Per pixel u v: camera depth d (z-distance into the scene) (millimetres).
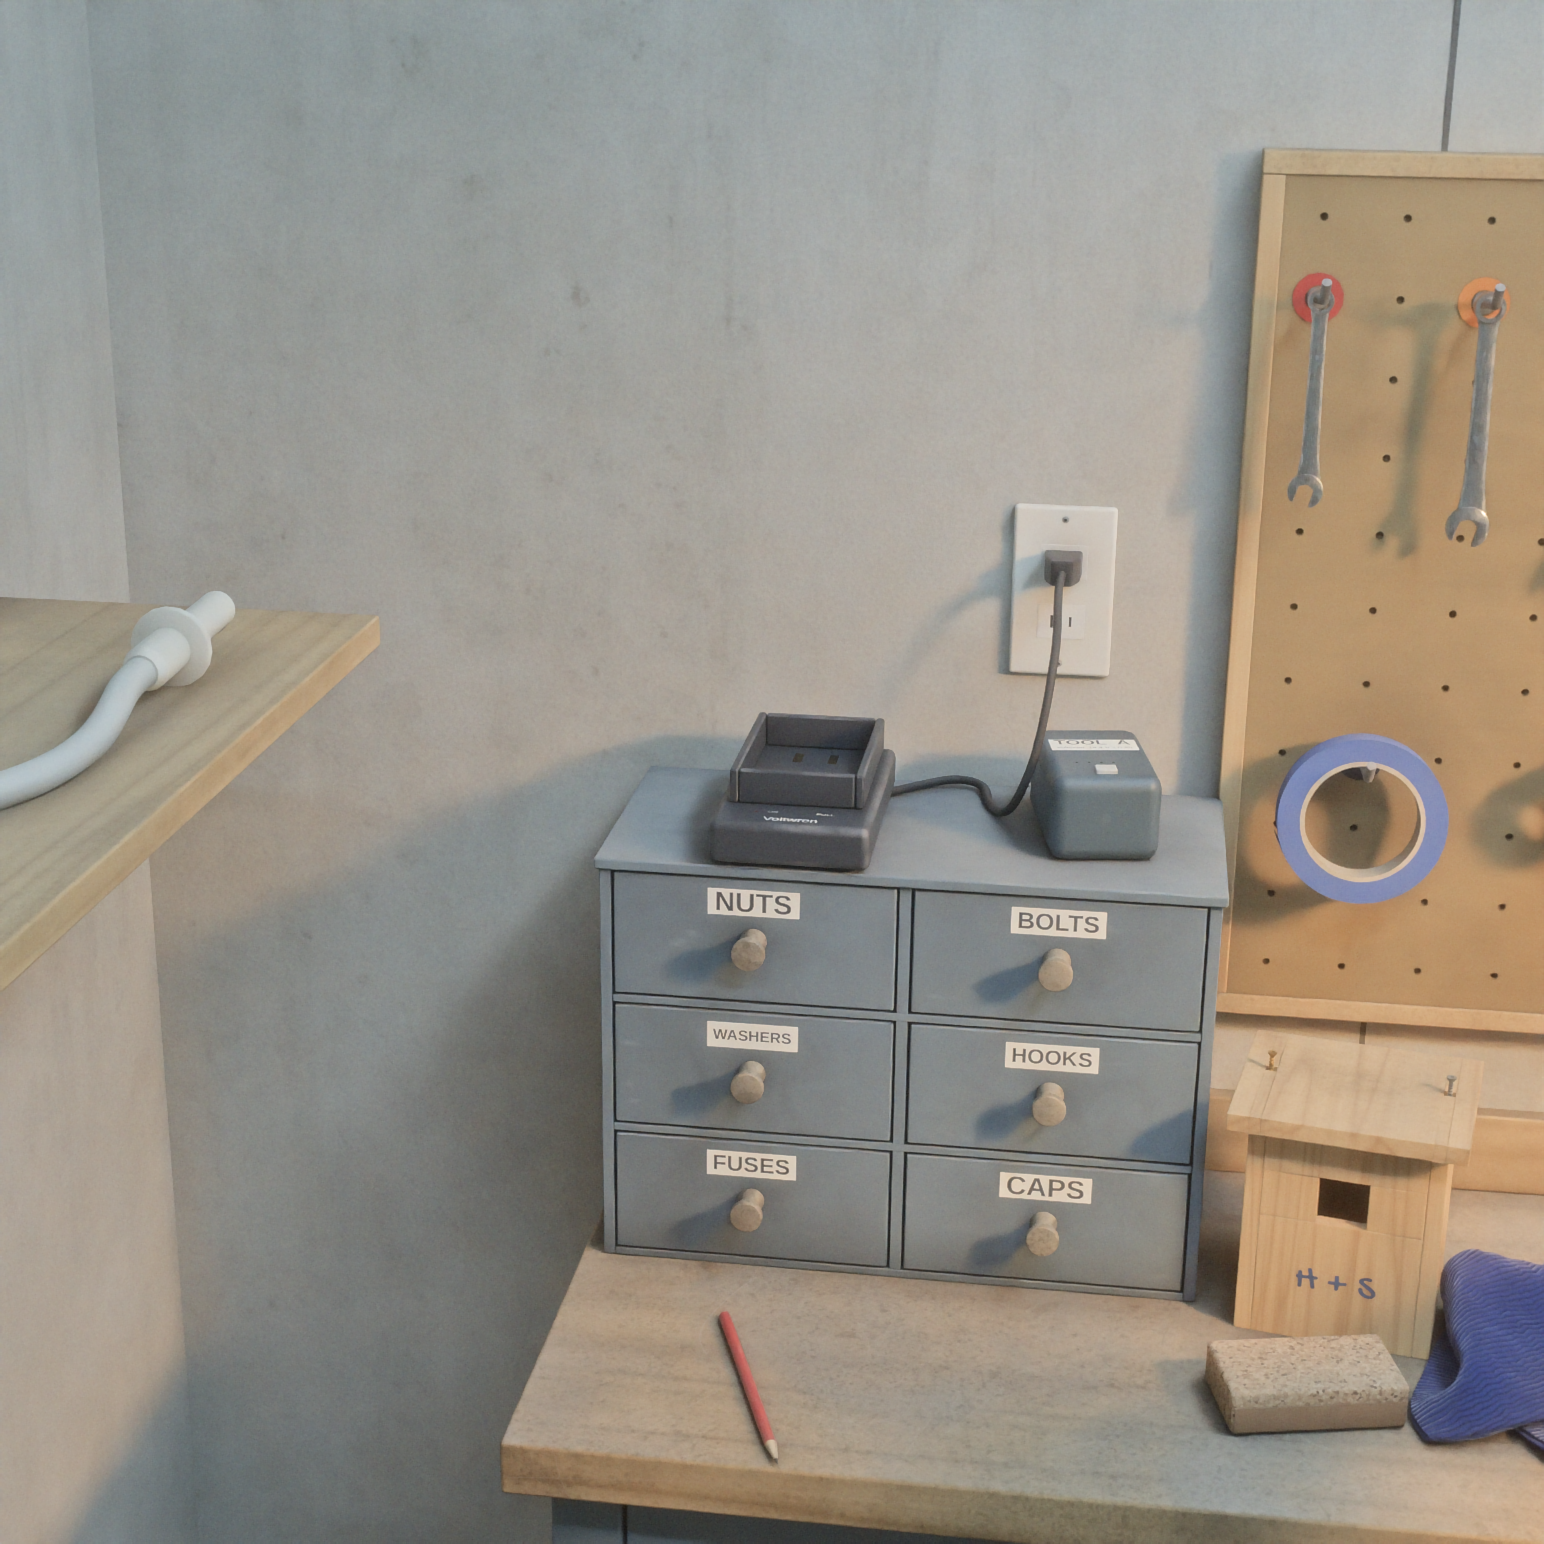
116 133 1747
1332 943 1777
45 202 1676
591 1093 1928
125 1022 1893
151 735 1351
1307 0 1606
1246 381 1681
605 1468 1508
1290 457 1674
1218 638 1745
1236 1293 1639
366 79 1710
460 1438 2045
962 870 1618
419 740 1857
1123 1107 1637
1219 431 1700
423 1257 1996
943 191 1677
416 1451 2055
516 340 1751
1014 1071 1641
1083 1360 1607
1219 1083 1849
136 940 1905
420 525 1804
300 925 1919
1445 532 1675
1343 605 1700
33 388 1674
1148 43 1628
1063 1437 1525
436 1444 2050
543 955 1897
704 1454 1505
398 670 1842
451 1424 2042
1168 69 1631
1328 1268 1613
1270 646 1716
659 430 1756
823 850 1603
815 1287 1690
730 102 1679
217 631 1476
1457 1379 1536
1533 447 1649
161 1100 1974
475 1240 1984
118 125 1745
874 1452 1508
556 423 1766
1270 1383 1528
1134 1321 1652
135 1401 1956
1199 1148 1640
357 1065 1950
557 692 1829
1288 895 1771
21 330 1651
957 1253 1689
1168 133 1644
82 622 1565
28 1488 1765
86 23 1724
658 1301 1671
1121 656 1759
